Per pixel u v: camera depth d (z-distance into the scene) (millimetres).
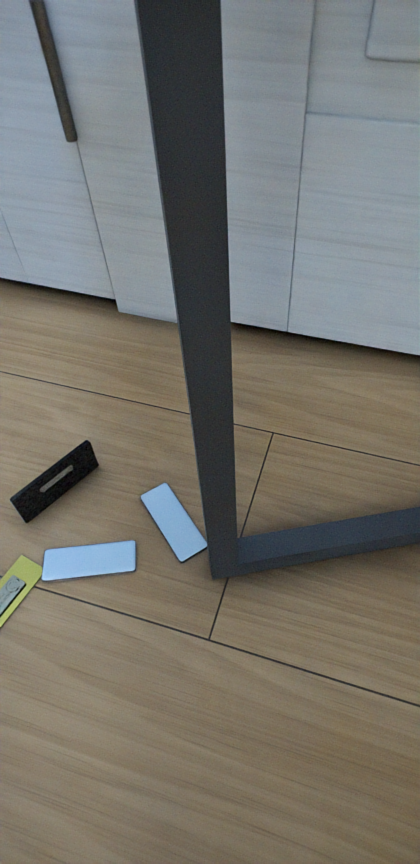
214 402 253
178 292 201
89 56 408
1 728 366
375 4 341
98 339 584
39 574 427
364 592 412
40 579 426
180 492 468
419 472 472
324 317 535
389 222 442
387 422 505
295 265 499
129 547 435
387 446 489
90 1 381
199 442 276
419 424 503
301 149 418
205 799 339
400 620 399
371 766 346
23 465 490
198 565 428
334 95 387
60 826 334
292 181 439
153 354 568
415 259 460
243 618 403
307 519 449
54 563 428
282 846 324
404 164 404
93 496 469
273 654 387
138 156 458
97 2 380
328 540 411
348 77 376
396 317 510
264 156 430
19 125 473
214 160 165
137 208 498
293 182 440
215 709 368
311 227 465
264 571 423
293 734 358
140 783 345
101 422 517
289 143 417
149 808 337
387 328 523
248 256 506
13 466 490
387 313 510
